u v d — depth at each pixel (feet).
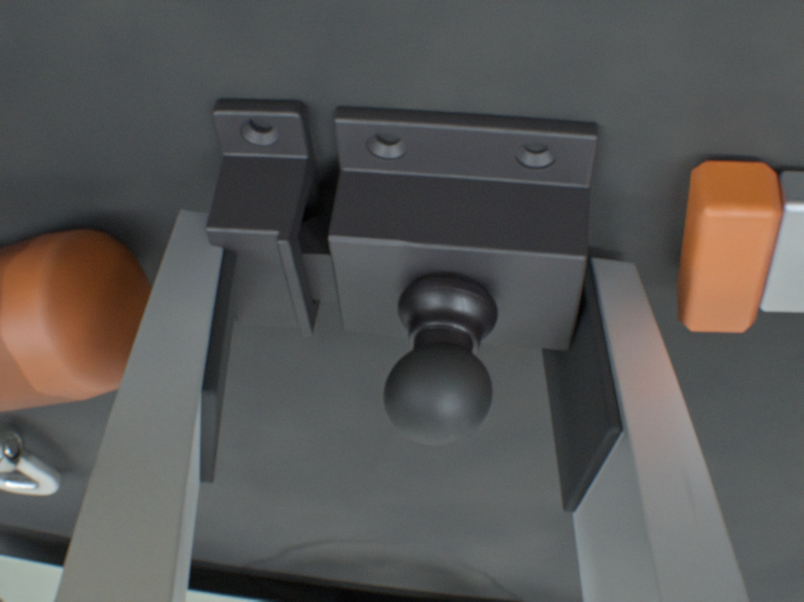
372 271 0.449
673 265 0.496
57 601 0.308
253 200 0.440
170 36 0.410
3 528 1.026
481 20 0.384
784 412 0.602
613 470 0.419
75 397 0.517
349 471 0.752
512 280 0.441
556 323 0.464
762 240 0.416
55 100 0.451
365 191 0.447
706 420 0.622
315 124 0.446
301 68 0.418
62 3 0.400
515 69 0.403
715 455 0.660
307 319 0.475
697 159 0.431
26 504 0.941
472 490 0.753
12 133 0.475
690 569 0.362
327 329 0.588
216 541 0.935
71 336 0.478
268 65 0.419
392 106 0.431
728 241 0.420
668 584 0.356
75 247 0.493
